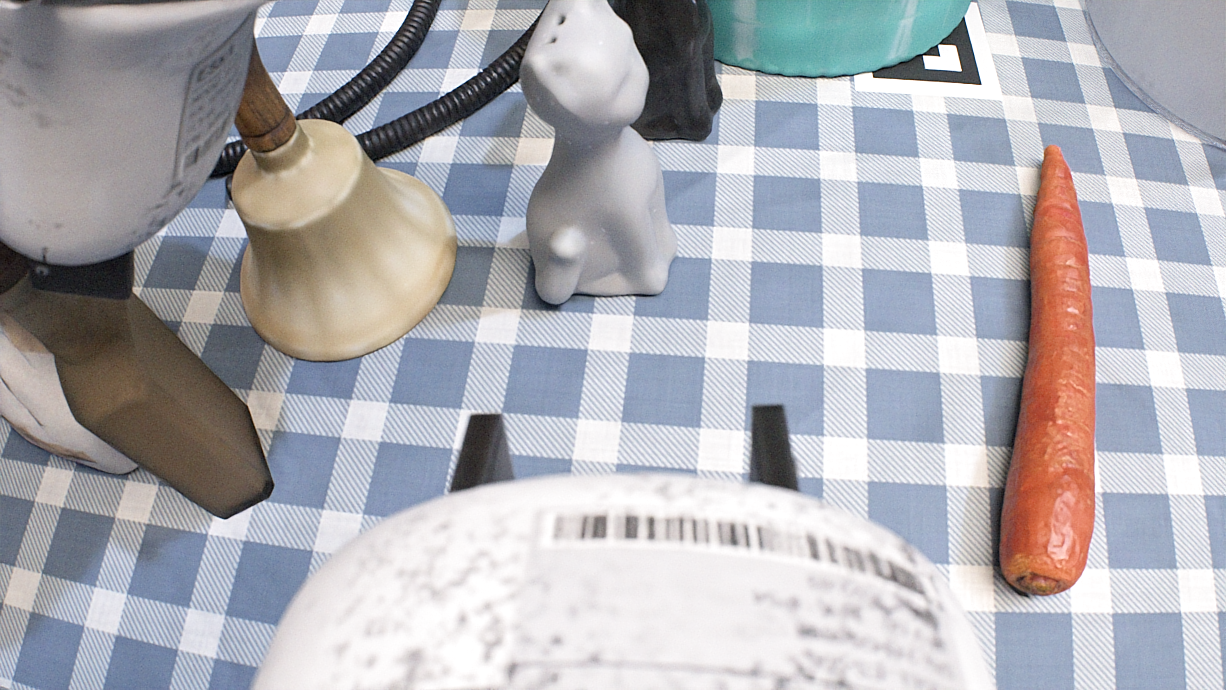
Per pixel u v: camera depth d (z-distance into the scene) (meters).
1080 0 0.345
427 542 0.073
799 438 0.257
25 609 0.247
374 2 0.375
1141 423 0.248
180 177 0.124
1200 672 0.208
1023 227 0.287
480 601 0.065
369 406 0.274
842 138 0.313
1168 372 0.255
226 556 0.252
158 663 0.237
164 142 0.114
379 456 0.265
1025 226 0.288
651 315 0.282
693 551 0.067
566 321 0.284
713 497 0.074
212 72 0.115
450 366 0.279
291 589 0.246
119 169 0.110
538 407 0.269
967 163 0.303
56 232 0.114
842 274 0.284
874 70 0.326
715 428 0.261
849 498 0.246
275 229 0.248
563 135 0.228
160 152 0.115
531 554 0.067
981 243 0.286
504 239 0.302
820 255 0.288
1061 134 0.307
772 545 0.069
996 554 0.234
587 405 0.268
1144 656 0.213
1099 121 0.309
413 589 0.068
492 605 0.064
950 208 0.294
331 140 0.256
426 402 0.273
